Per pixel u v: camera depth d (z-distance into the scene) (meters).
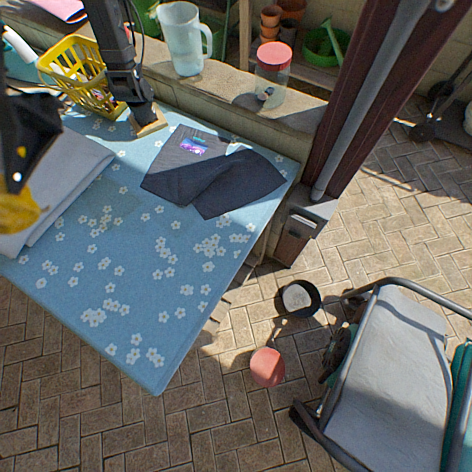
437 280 1.332
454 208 1.489
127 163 0.629
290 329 1.269
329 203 0.673
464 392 0.638
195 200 0.577
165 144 0.645
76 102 0.683
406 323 0.826
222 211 0.563
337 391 0.726
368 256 1.401
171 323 0.477
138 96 0.552
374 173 1.608
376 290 0.832
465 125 1.606
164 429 1.131
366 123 0.457
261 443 1.098
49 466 1.096
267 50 0.494
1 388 1.226
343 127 0.465
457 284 1.321
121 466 1.085
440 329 0.827
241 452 1.087
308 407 1.035
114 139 0.662
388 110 0.417
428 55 0.332
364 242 1.431
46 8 0.692
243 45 1.708
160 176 0.607
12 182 0.230
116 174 0.618
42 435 1.141
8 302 1.385
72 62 0.797
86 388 1.210
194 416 1.145
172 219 0.563
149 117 0.639
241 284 1.208
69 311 0.494
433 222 1.461
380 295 0.867
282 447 1.090
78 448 1.118
